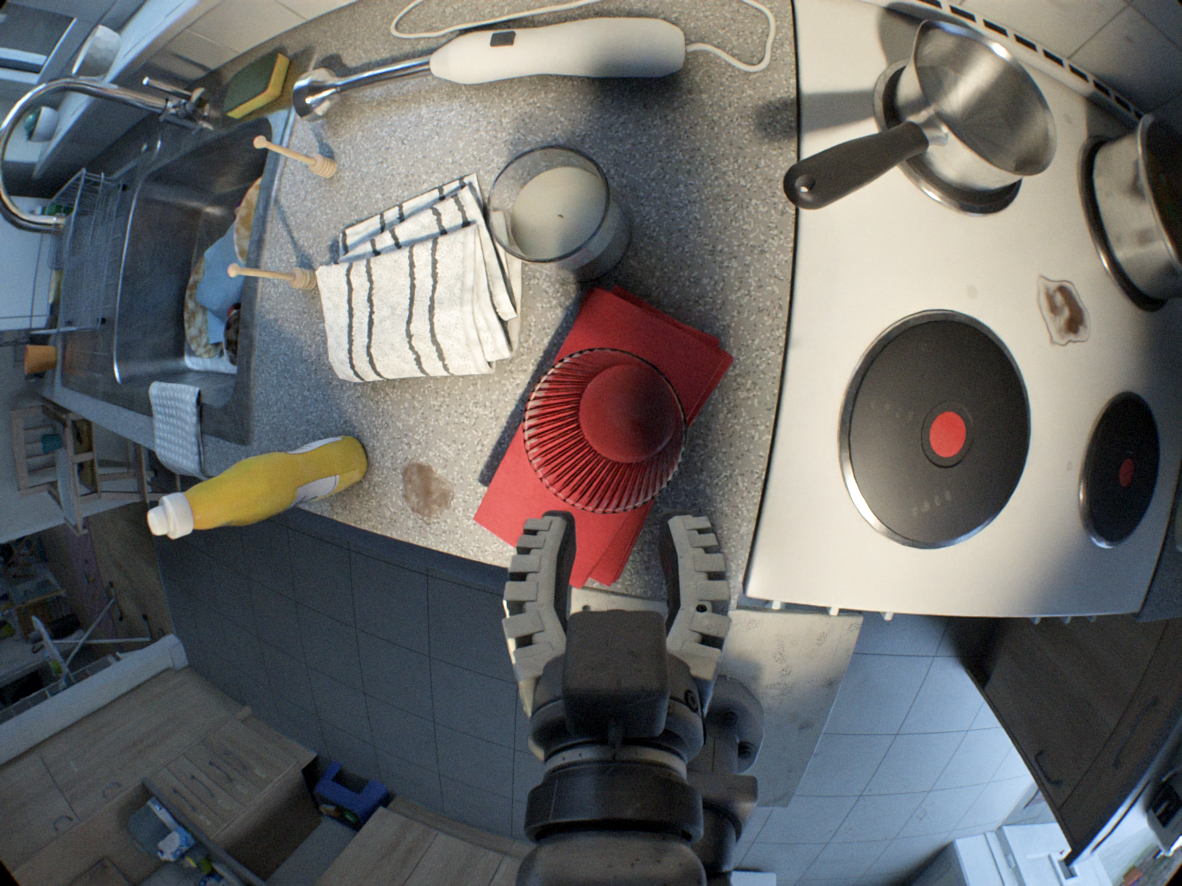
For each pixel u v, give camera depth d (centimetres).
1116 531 27.9
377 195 40.7
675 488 38.3
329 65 40.2
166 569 200.5
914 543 34.3
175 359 70.2
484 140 37.7
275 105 42.2
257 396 47.2
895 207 31.5
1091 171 23.7
